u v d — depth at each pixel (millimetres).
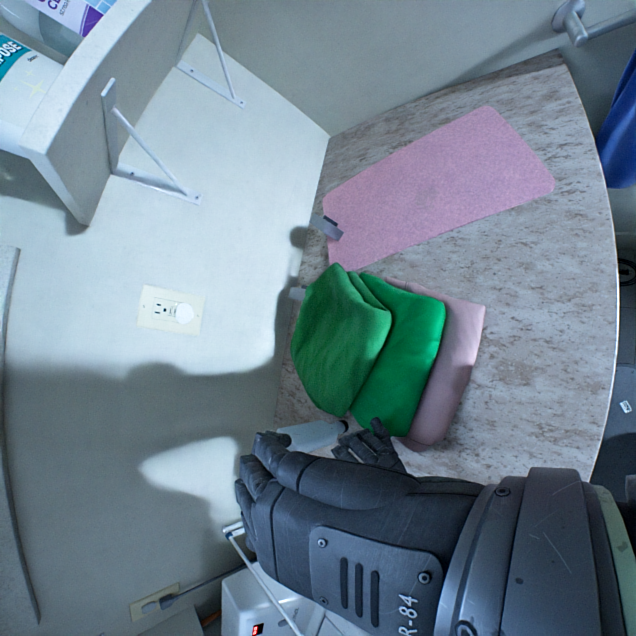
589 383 145
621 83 140
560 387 167
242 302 425
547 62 168
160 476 306
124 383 272
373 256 378
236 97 327
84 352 226
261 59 303
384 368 296
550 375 178
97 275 234
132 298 278
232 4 196
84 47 71
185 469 344
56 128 77
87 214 189
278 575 53
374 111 419
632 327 456
